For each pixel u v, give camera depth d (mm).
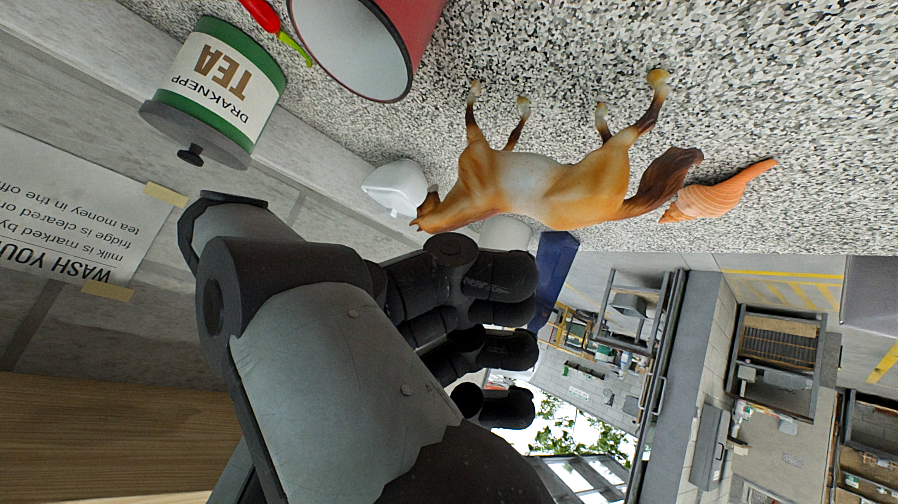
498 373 5832
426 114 336
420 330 135
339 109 390
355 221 541
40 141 322
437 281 111
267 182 453
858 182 230
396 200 427
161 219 384
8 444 240
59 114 330
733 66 184
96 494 226
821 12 148
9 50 308
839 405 4832
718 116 218
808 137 210
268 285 52
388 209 462
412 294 107
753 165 244
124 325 374
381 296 99
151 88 357
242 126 324
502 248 527
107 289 360
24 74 314
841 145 207
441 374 150
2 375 311
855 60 161
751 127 217
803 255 1732
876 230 269
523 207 217
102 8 329
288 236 72
